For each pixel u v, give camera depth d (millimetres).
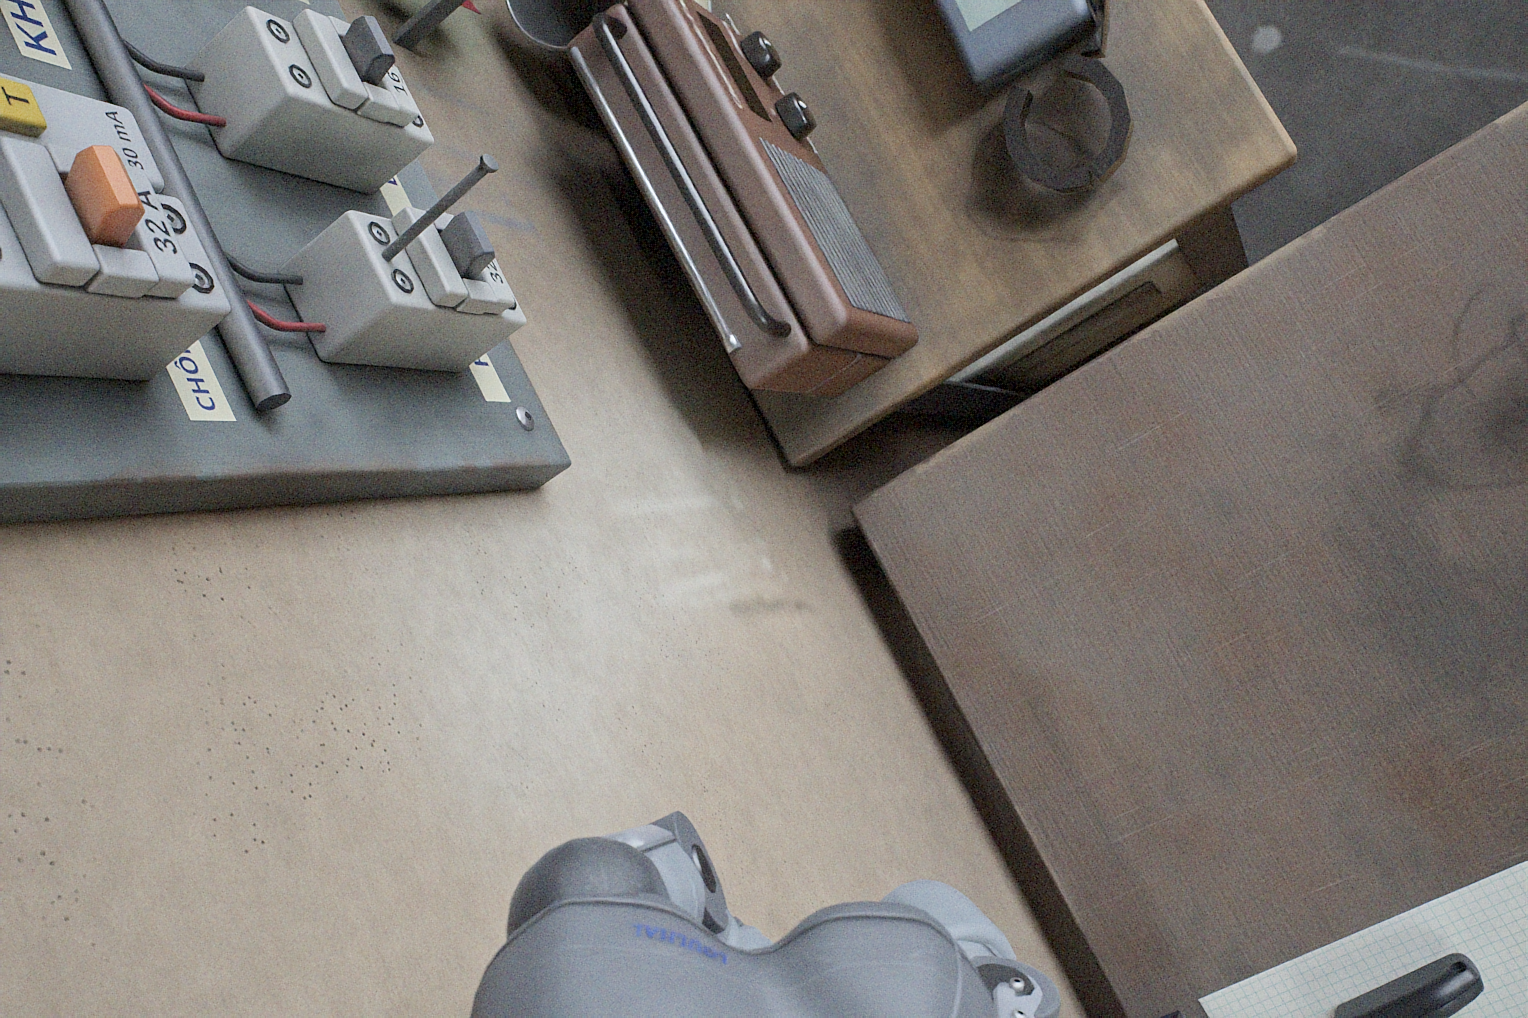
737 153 589
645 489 568
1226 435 630
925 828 637
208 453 326
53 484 282
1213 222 833
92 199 266
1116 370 649
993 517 677
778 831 512
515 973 170
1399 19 1345
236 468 331
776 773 536
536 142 667
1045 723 672
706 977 169
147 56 389
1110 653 657
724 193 595
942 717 738
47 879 257
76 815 268
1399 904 611
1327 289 609
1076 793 667
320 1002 295
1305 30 1381
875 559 781
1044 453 665
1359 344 605
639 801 442
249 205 394
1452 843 600
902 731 676
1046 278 660
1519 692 587
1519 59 1306
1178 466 639
